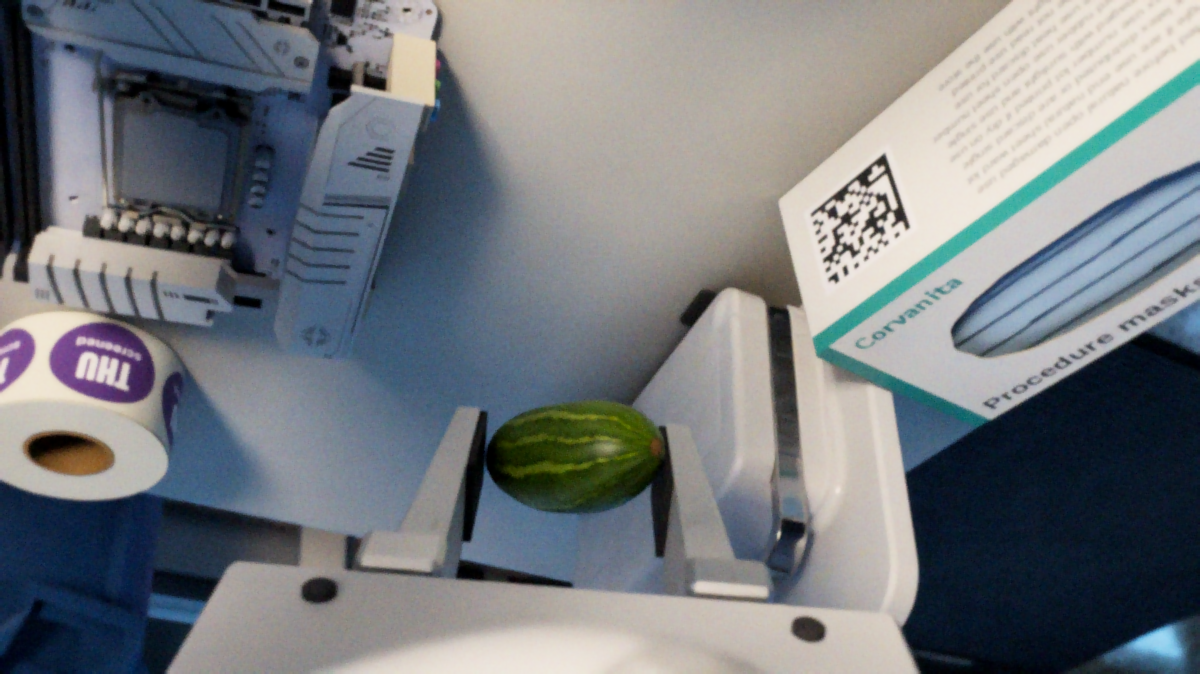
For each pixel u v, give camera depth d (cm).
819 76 42.8
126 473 52.7
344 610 19.2
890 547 40.9
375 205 40.8
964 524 236.3
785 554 43.0
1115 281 41.6
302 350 47.4
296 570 20.2
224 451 60.8
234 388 56.3
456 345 54.7
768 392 47.0
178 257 46.1
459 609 19.5
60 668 120.9
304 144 43.2
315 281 44.1
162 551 203.9
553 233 48.8
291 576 20.0
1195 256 39.8
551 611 19.7
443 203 46.8
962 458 213.8
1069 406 201.4
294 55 38.5
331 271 43.6
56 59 39.3
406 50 39.0
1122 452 216.2
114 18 36.9
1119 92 35.4
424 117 38.1
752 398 46.4
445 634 18.8
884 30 41.2
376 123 37.7
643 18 40.1
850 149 45.2
